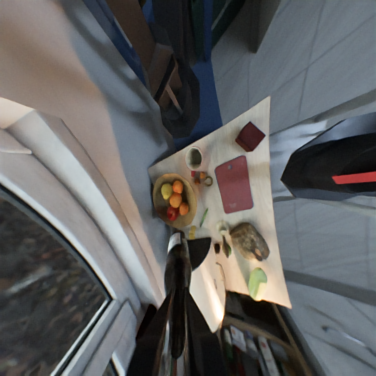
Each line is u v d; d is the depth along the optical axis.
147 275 0.416
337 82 0.774
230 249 0.488
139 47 0.190
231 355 1.093
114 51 0.539
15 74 0.271
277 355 1.017
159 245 0.514
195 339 0.091
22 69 0.280
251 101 0.861
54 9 0.375
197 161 0.424
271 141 0.559
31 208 0.314
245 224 0.440
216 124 0.600
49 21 0.353
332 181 0.289
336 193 0.346
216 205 0.474
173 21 0.288
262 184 0.389
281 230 1.136
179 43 0.294
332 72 0.767
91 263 0.367
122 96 0.500
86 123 0.336
